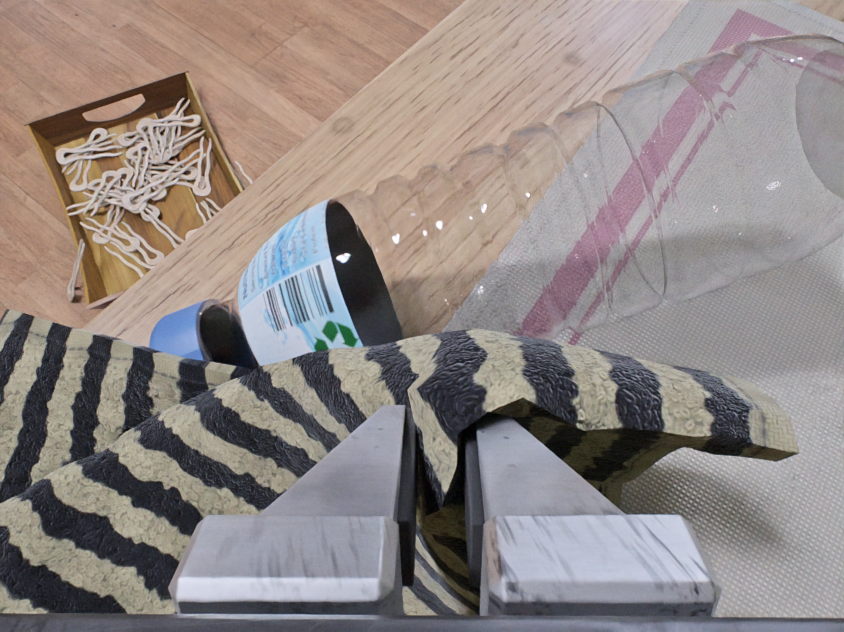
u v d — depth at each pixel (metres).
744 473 0.197
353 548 0.066
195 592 0.062
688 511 0.191
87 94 1.369
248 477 0.154
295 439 0.145
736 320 0.221
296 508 0.077
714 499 0.193
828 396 0.209
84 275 1.109
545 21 0.288
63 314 1.133
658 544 0.065
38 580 0.147
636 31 0.287
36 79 1.384
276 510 0.077
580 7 0.293
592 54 0.279
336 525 0.069
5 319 0.190
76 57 1.417
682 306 0.223
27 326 0.184
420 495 0.105
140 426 0.165
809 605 0.180
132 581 0.151
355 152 0.250
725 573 0.183
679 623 0.052
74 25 1.462
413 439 0.097
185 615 0.055
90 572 0.150
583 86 0.270
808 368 0.213
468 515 0.087
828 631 0.051
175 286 0.221
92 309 1.139
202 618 0.053
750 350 0.216
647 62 0.277
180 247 0.228
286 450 0.147
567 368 0.101
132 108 1.355
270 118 1.355
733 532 0.189
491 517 0.075
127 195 1.179
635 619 0.053
